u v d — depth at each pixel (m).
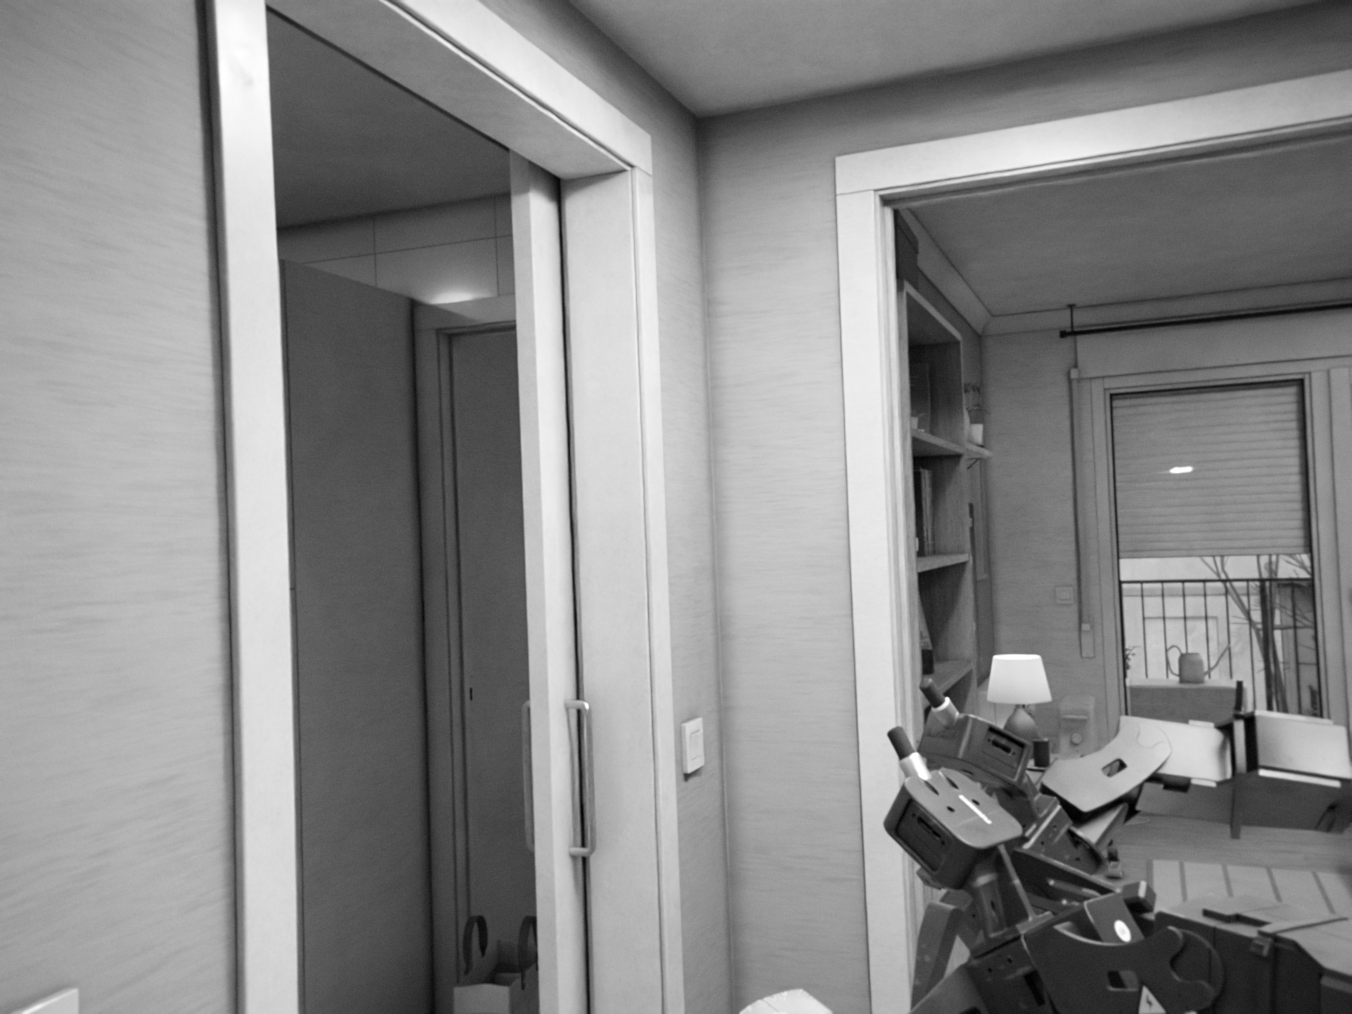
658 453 2.110
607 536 2.086
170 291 1.085
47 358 0.964
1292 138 2.085
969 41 2.108
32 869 0.935
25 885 0.929
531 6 1.764
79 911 0.972
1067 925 0.517
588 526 2.099
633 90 2.110
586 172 2.078
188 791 1.080
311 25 1.472
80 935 0.973
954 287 5.449
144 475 1.047
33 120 0.966
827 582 2.318
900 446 2.330
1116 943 0.515
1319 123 2.030
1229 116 2.066
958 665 3.422
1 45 0.945
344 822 3.191
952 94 2.241
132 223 1.050
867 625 2.278
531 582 2.037
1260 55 2.062
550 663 2.033
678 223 2.288
